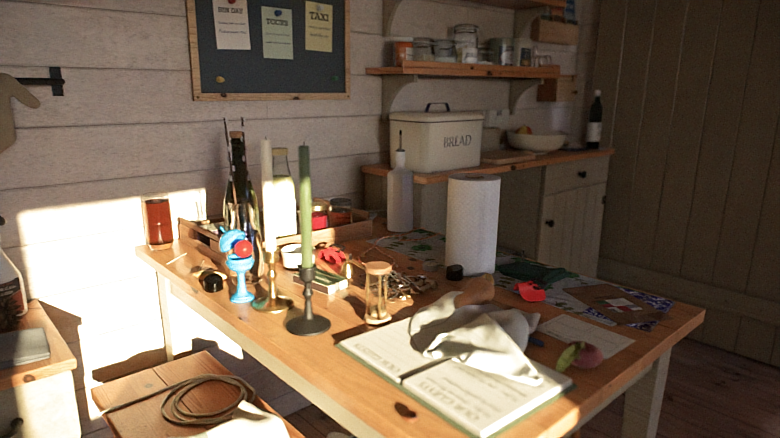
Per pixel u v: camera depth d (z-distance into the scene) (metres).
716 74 2.326
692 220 2.493
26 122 1.254
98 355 1.467
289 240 1.400
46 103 1.273
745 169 2.303
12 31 1.204
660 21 2.459
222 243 1.073
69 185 1.340
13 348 1.066
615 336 0.970
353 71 1.865
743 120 2.280
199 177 1.563
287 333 0.968
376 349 0.893
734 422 1.955
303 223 0.939
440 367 0.831
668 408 2.036
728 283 2.423
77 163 1.342
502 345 0.862
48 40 1.252
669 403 2.069
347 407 0.786
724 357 2.427
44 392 1.034
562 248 2.461
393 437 0.713
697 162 2.441
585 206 2.537
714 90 2.342
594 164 2.514
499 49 2.195
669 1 2.418
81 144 1.340
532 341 0.935
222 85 1.548
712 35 2.314
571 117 2.914
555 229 2.383
